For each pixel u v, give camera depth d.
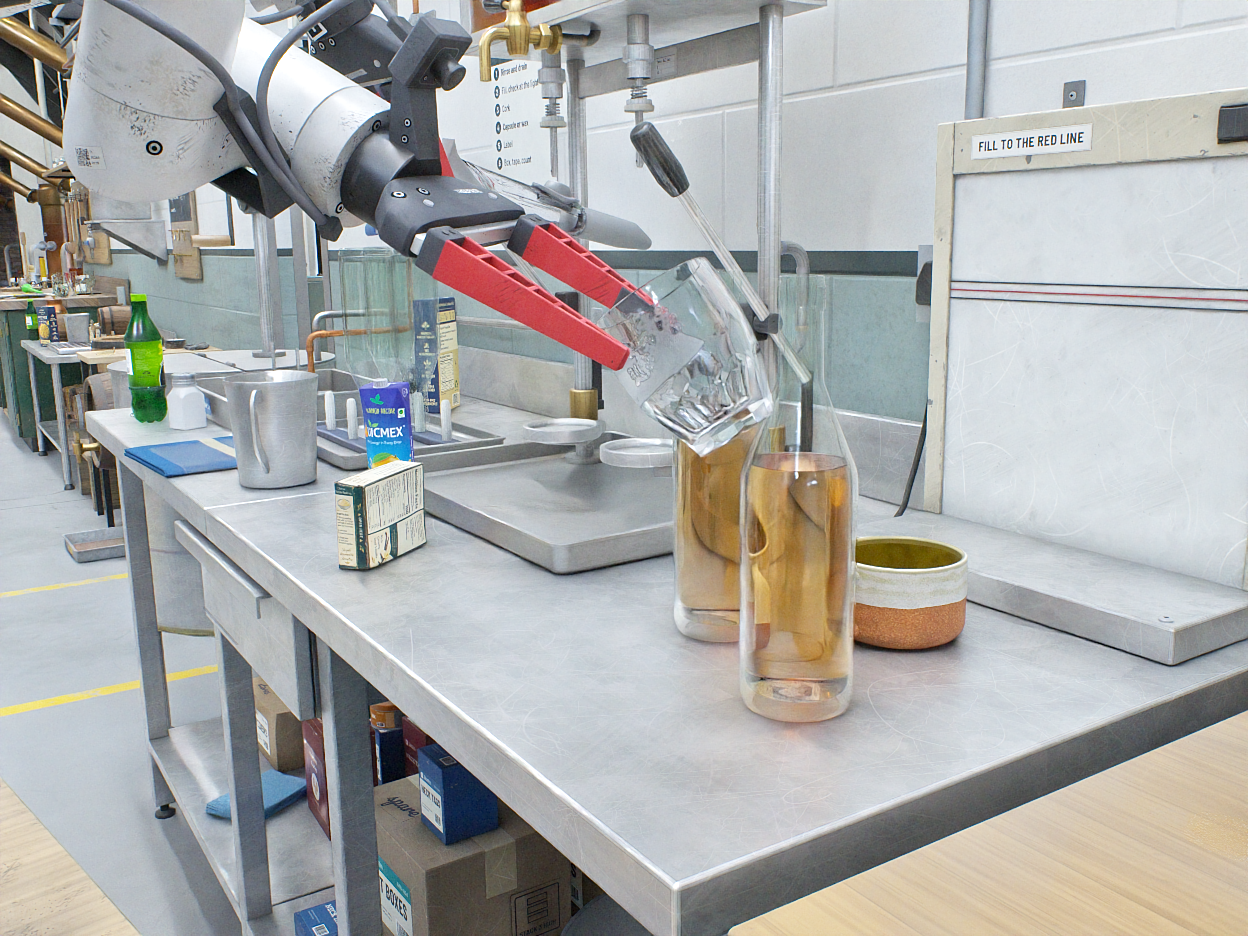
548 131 1.999
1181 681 0.809
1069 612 0.903
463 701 0.794
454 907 1.499
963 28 1.231
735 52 1.218
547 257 0.673
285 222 4.320
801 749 0.712
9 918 0.858
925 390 1.339
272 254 4.310
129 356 2.026
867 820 0.634
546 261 0.674
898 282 1.354
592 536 1.095
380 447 1.252
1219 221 0.896
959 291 1.121
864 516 1.295
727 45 1.227
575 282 0.670
